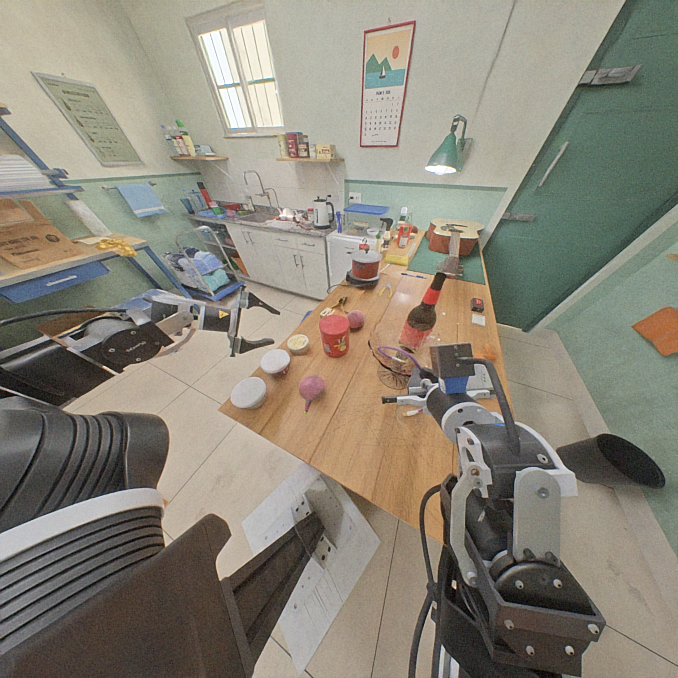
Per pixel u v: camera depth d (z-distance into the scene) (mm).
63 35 1229
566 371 1492
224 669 95
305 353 597
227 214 1902
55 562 83
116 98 1481
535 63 901
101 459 122
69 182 1413
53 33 1200
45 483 100
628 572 799
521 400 1359
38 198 1325
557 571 113
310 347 615
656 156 963
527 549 117
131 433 141
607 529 891
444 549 182
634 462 916
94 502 101
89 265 1268
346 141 1398
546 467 128
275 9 1107
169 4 1277
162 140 1775
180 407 1307
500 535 137
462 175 1271
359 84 1176
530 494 119
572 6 785
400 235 1252
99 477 120
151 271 2004
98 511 99
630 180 1043
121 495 111
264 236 1826
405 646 676
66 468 108
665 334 958
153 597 89
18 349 208
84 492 112
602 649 674
